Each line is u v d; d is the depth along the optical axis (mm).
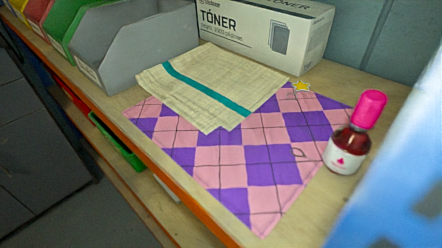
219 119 368
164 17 436
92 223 1087
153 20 423
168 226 607
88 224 1084
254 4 452
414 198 76
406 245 87
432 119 61
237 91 419
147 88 440
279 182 284
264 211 258
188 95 415
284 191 275
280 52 456
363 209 93
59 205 1159
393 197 81
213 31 560
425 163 68
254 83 437
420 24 378
